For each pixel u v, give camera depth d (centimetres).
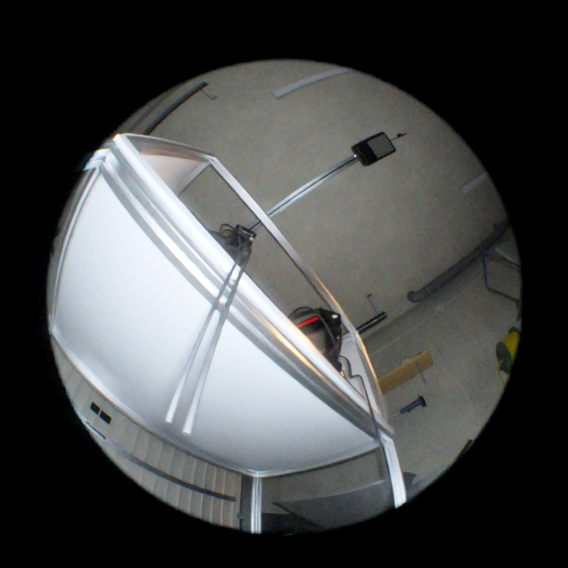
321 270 205.8
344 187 168.4
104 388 63.5
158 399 64.8
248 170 161.3
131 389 63.5
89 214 33.4
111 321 48.1
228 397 61.3
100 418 76.2
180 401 64.1
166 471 90.7
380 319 184.2
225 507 98.5
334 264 202.9
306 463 91.9
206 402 63.3
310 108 132.6
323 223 184.4
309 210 178.9
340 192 170.7
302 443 78.6
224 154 153.1
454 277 206.6
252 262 201.5
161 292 43.9
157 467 87.1
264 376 56.2
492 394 92.7
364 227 185.3
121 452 71.2
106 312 46.7
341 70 99.7
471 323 154.7
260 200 174.4
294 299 220.5
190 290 43.8
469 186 146.3
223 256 41.2
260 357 52.8
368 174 161.5
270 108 132.8
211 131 141.1
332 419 68.5
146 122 123.8
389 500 60.6
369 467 127.5
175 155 57.4
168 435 77.9
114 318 47.6
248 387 58.6
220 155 153.3
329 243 193.2
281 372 55.4
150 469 79.9
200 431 75.1
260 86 119.3
